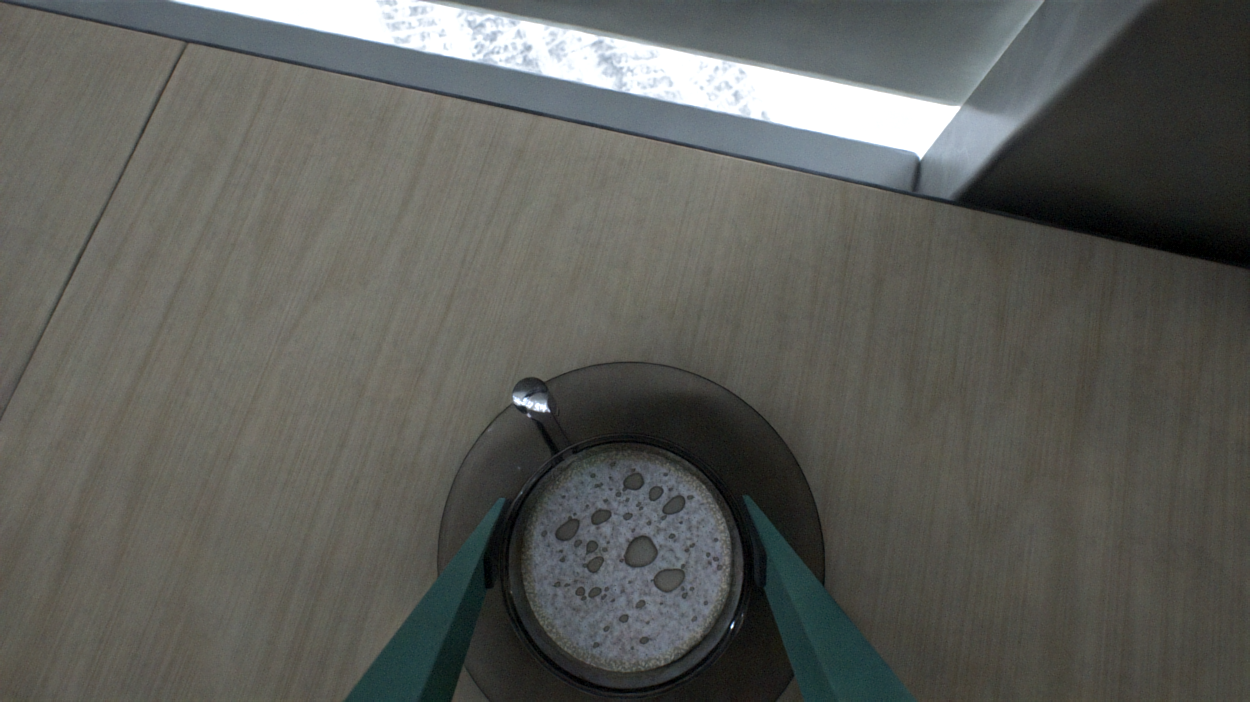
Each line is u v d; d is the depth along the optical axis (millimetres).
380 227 258
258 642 220
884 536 221
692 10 298
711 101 903
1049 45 212
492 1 327
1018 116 222
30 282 258
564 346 243
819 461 228
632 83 915
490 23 950
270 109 274
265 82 278
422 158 265
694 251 250
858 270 246
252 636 221
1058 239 246
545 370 241
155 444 239
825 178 256
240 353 247
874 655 115
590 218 255
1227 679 206
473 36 946
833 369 236
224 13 361
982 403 231
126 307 254
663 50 927
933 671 210
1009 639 212
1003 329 238
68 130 275
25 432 242
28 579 229
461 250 254
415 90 274
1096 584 215
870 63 300
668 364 239
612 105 336
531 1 319
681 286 247
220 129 272
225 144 271
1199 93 186
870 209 252
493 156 264
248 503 232
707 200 255
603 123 334
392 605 222
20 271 259
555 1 315
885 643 213
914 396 233
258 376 244
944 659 211
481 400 239
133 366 247
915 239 248
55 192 268
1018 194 252
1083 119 206
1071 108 203
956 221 249
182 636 222
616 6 308
